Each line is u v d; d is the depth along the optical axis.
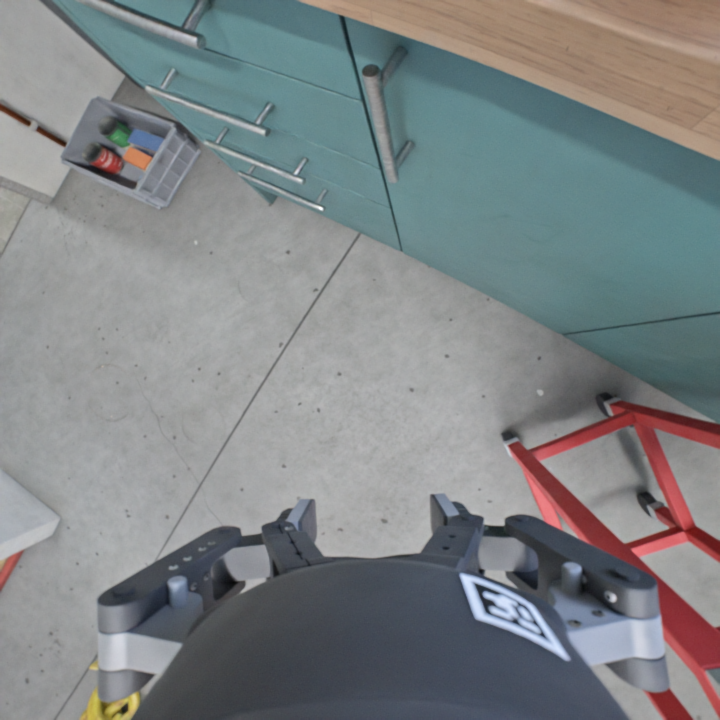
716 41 0.120
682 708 0.447
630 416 0.756
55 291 1.253
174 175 1.122
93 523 1.228
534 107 0.229
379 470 1.055
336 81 0.313
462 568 0.091
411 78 0.263
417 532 1.036
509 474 0.994
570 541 0.105
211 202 1.144
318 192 0.729
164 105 0.613
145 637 0.079
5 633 1.304
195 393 1.151
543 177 0.303
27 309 1.277
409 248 0.814
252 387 1.118
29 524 1.158
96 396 1.219
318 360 1.084
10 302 1.293
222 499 1.137
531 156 0.284
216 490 1.140
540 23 0.137
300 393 1.093
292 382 1.097
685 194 0.228
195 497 1.154
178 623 0.084
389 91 0.293
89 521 1.231
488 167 0.335
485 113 0.261
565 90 0.161
